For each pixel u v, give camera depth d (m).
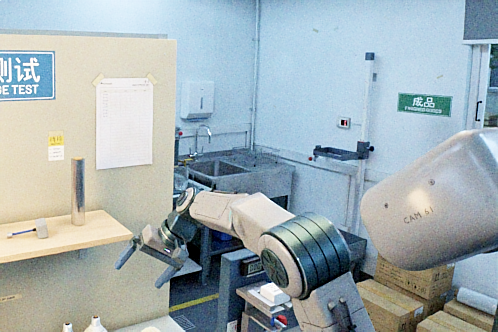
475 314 2.057
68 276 1.324
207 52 3.802
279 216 0.588
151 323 1.461
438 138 2.550
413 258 0.262
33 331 1.295
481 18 2.270
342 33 3.174
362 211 0.296
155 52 1.363
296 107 3.630
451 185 0.235
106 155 1.328
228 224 0.660
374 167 2.974
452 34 2.441
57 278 1.308
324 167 3.356
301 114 3.583
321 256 0.498
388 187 0.278
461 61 2.402
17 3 3.053
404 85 2.746
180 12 3.636
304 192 3.581
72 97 1.262
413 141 2.703
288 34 3.672
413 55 2.678
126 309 1.431
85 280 1.351
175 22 3.626
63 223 1.227
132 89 1.340
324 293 0.492
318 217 0.535
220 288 0.930
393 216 0.268
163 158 1.422
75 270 1.332
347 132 3.175
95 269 1.361
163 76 1.385
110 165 1.338
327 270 0.497
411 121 2.711
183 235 0.876
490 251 0.290
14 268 1.246
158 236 0.902
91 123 1.297
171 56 1.390
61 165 1.272
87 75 1.274
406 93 2.735
